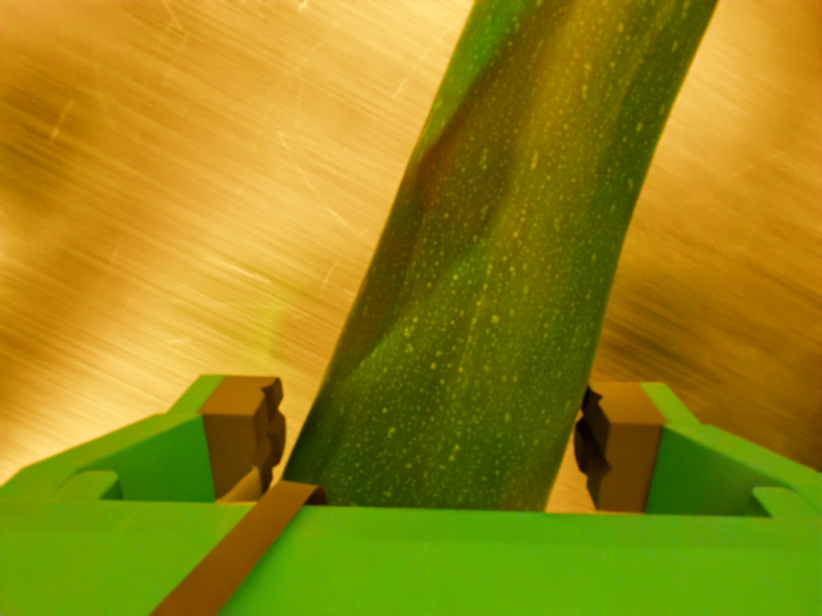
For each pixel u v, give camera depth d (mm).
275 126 112
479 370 77
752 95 108
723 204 114
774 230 115
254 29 107
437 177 81
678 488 84
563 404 84
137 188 116
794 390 123
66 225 118
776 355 121
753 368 122
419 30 107
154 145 114
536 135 74
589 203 77
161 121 112
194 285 121
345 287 120
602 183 77
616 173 78
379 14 106
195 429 85
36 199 117
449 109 82
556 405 83
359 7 106
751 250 116
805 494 67
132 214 117
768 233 115
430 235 80
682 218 114
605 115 74
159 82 110
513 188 75
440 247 79
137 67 110
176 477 84
